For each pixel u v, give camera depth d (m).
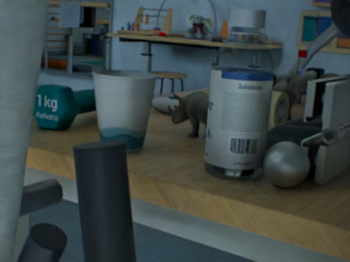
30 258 0.339
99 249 0.301
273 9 4.246
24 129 0.257
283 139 0.634
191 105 0.660
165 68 4.893
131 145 0.572
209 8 4.562
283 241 0.423
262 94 0.485
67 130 0.665
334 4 1.243
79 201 0.305
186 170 0.521
